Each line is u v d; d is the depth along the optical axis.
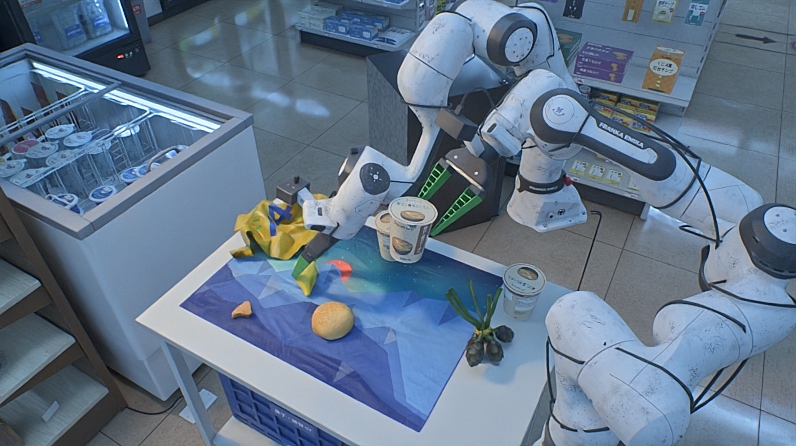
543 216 1.533
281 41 4.393
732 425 1.897
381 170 1.116
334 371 1.195
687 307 0.815
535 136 1.049
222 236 1.886
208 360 1.220
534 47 1.182
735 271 0.877
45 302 1.553
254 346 1.248
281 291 1.372
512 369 1.198
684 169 0.947
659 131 0.957
